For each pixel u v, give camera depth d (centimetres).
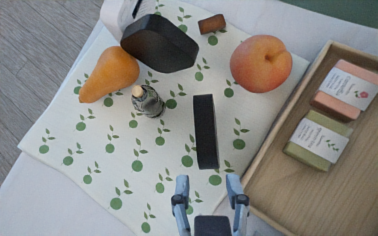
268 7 46.2
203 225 18.2
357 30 42.5
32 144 51.0
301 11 44.9
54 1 147.5
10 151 136.1
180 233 22.6
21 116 138.5
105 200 46.0
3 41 150.0
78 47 138.9
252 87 39.4
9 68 145.8
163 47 39.5
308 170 39.7
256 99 43.6
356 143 39.1
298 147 38.0
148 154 45.9
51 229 47.3
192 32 48.3
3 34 150.9
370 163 38.3
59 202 48.0
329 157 36.9
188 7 49.3
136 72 45.0
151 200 44.3
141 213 44.2
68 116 50.6
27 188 49.8
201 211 42.2
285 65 37.2
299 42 44.0
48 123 51.2
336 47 40.2
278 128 39.6
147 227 43.6
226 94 44.8
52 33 143.9
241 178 42.0
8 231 49.1
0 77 145.9
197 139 34.6
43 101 137.4
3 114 141.1
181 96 46.5
